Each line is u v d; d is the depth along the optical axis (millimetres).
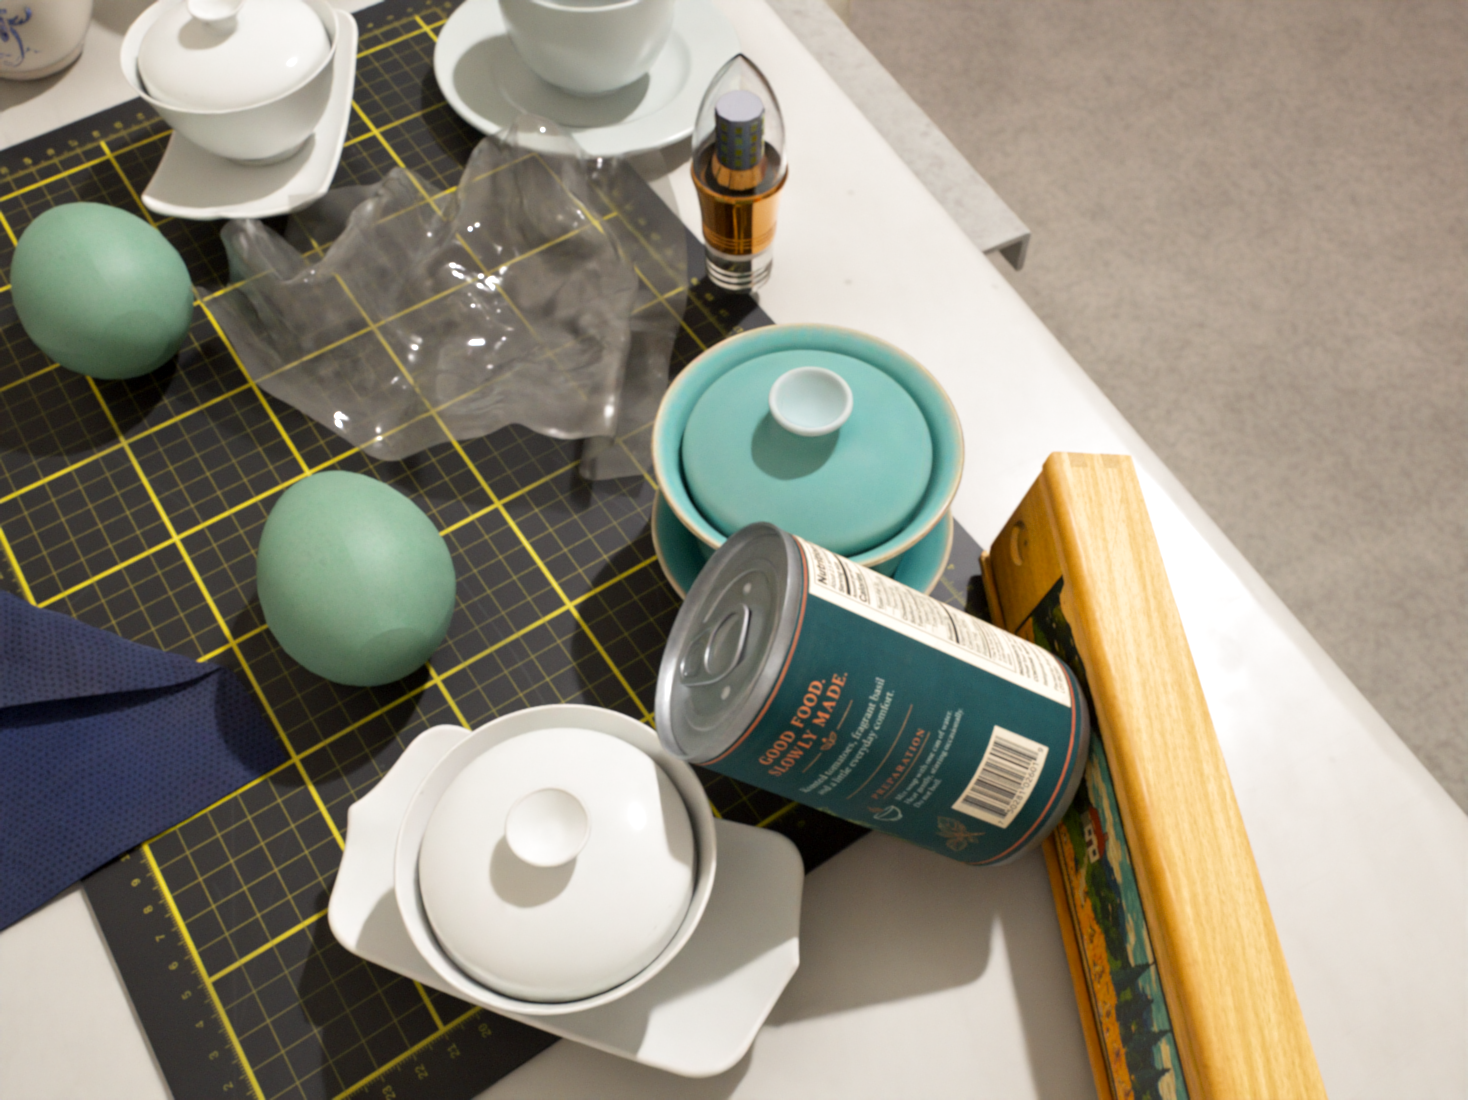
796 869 384
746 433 410
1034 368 518
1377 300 1671
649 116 577
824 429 394
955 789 357
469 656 450
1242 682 446
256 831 418
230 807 422
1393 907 406
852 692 340
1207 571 469
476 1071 380
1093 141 1826
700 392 435
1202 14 1968
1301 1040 326
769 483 401
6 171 574
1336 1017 389
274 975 394
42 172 574
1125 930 359
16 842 417
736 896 389
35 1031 389
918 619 357
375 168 574
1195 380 1605
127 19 632
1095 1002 373
